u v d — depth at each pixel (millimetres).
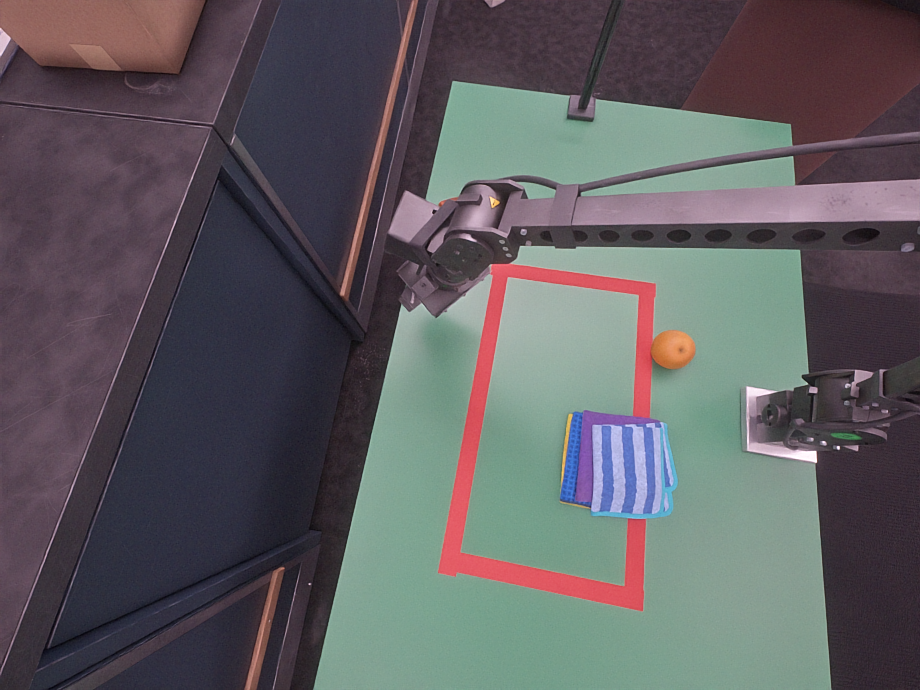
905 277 1534
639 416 695
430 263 444
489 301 757
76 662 471
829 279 1534
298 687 1179
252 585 860
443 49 1873
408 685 588
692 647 599
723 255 781
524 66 1841
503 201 390
